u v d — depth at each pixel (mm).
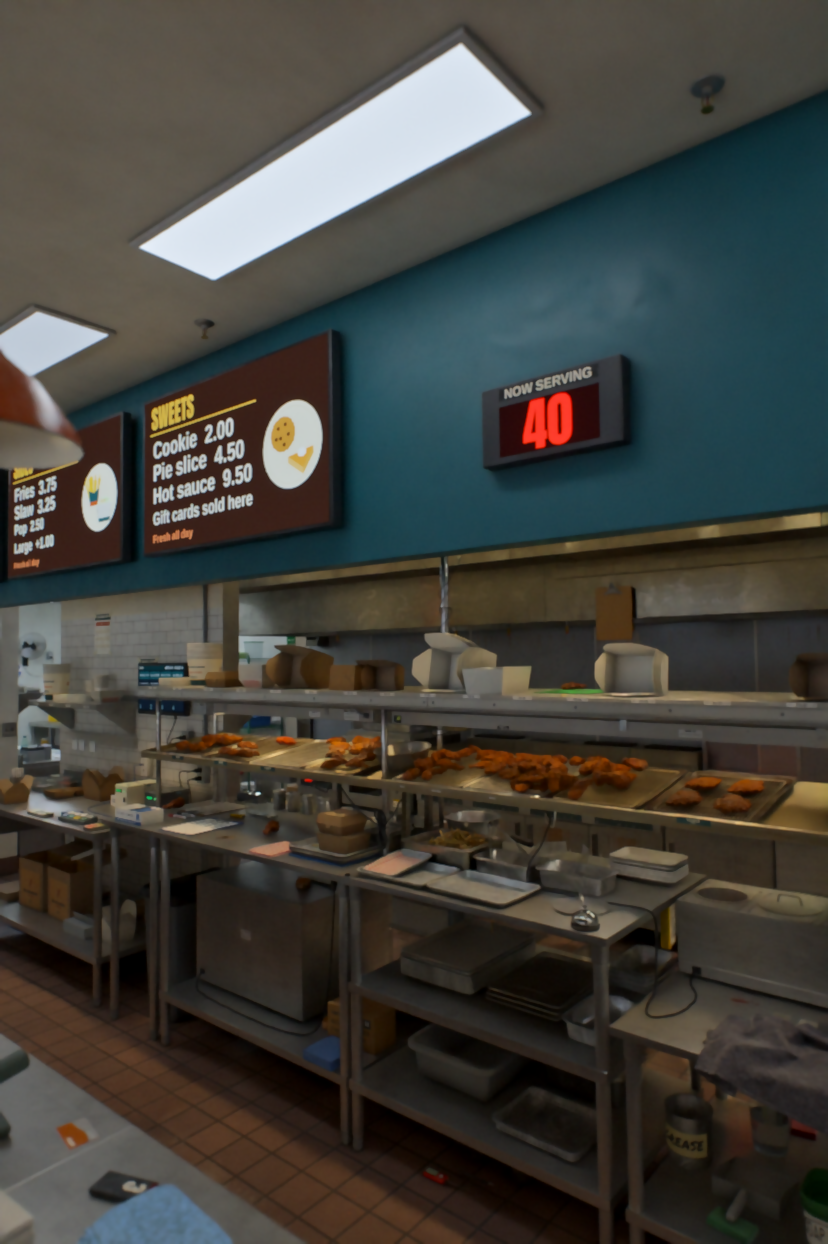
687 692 2683
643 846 4691
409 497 2414
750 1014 2245
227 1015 3384
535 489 2127
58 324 2776
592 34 1530
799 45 1565
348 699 3150
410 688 3349
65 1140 1435
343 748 3600
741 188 1797
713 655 5287
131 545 3430
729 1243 2039
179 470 3077
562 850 3149
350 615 6089
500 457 2142
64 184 1988
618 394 1925
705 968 2475
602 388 1953
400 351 2453
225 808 4173
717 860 4442
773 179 1753
